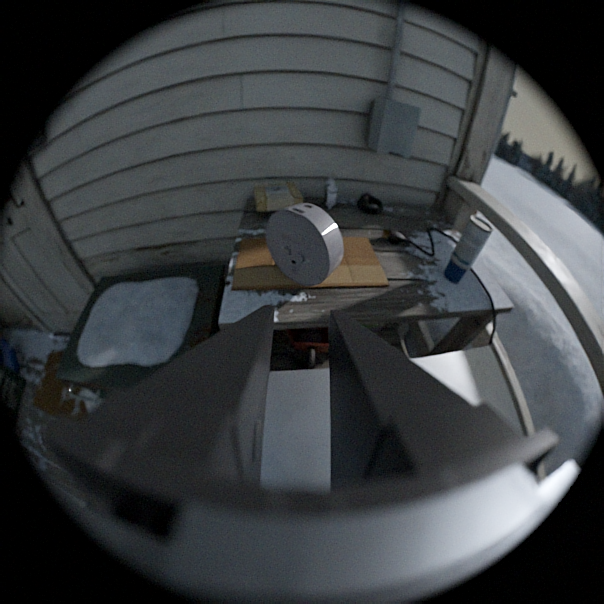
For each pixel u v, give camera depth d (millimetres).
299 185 630
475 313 396
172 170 526
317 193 653
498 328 767
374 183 639
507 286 820
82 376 418
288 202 503
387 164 582
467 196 518
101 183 484
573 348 487
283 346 950
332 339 96
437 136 498
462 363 301
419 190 655
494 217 433
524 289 793
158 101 355
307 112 459
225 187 606
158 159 493
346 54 326
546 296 1137
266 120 464
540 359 562
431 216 637
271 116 458
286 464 214
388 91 384
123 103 324
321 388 276
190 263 821
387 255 476
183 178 552
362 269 433
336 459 65
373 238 515
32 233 496
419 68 336
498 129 435
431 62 313
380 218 585
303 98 422
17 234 452
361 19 240
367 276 421
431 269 458
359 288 406
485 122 407
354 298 390
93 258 701
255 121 462
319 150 549
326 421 249
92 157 404
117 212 579
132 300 568
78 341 482
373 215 592
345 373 68
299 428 243
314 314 364
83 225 569
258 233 503
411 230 559
